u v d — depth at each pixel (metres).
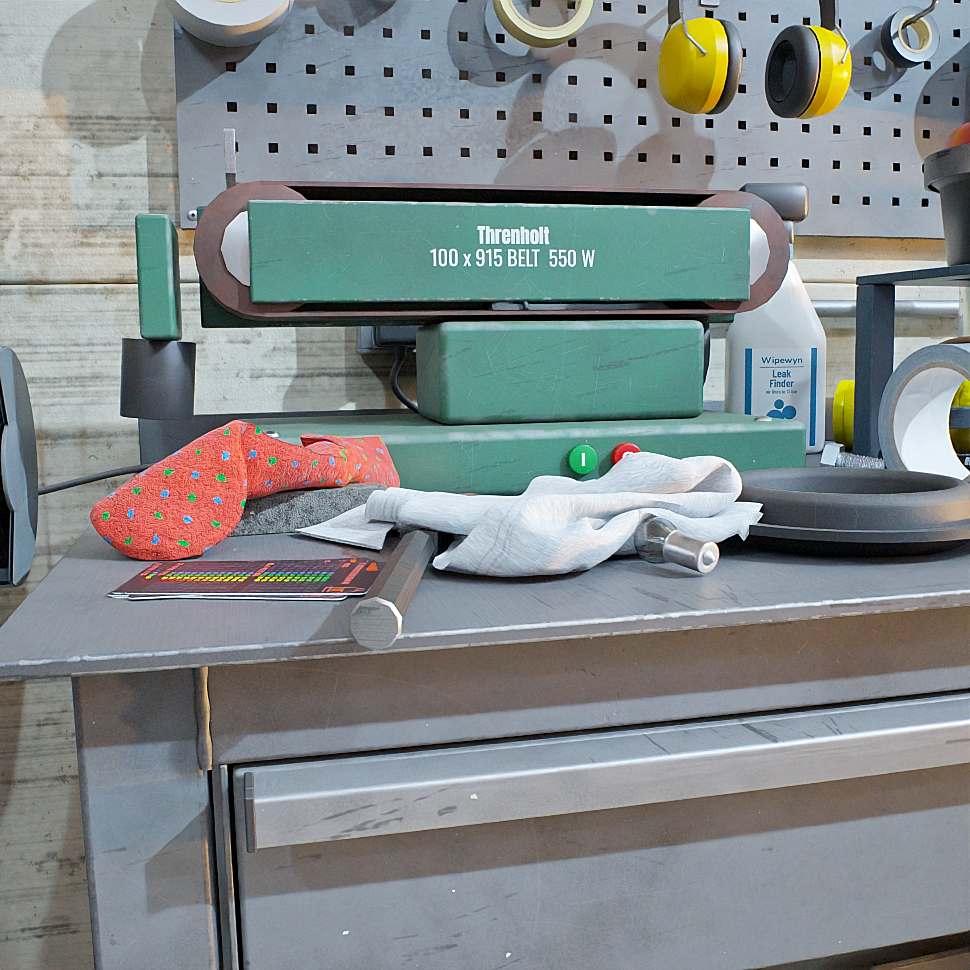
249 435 0.599
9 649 0.390
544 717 0.456
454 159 1.064
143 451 1.044
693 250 0.850
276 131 1.022
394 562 0.459
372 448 0.723
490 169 1.074
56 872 1.080
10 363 0.810
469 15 1.051
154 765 0.421
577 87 1.084
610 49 1.087
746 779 0.453
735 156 1.132
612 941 0.477
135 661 0.385
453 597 0.466
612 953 0.477
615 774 0.439
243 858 0.434
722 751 0.449
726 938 0.490
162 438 1.047
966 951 1.137
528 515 0.491
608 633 0.426
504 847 0.459
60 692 1.061
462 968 0.461
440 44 1.048
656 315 0.894
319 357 1.082
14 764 1.059
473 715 0.449
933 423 0.722
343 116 1.035
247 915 0.437
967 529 0.515
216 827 1.027
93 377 1.034
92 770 0.416
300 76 1.021
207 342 1.055
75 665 0.381
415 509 0.551
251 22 0.940
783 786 0.458
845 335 1.214
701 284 0.855
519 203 0.817
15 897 1.074
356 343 1.078
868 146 1.166
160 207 1.029
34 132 0.995
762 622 0.442
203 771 0.427
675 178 1.119
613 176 1.104
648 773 0.442
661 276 0.847
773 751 0.454
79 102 1.001
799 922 0.498
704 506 0.540
